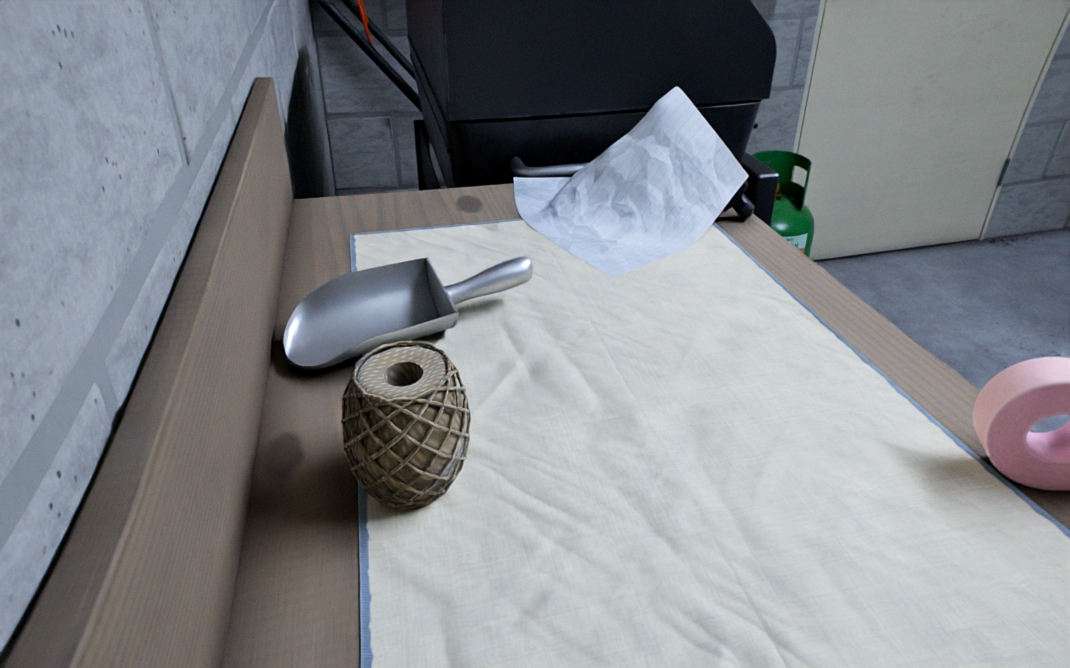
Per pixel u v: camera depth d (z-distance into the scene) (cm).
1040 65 266.7
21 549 22.1
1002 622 36.8
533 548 39.7
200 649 30.8
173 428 29.7
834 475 45.1
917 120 263.1
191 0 51.7
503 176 95.7
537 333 58.6
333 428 48.4
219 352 38.8
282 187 73.4
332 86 205.5
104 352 29.4
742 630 35.7
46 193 26.0
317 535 40.6
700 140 75.4
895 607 37.2
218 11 61.4
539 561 39.0
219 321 39.5
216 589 34.0
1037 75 268.2
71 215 27.7
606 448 46.8
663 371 54.2
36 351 24.0
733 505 42.7
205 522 33.1
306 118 140.5
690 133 75.2
